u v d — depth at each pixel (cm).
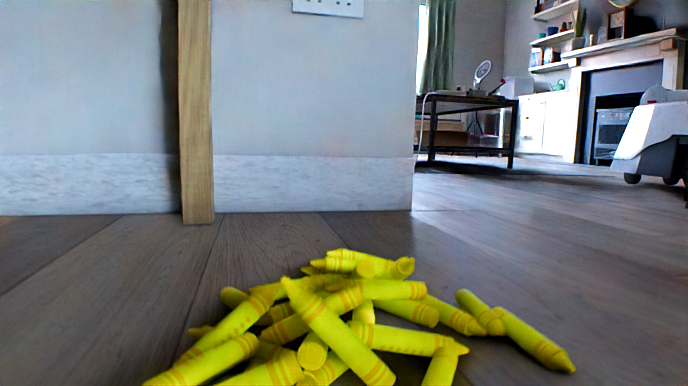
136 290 39.2
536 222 80.9
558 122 426.4
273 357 25.7
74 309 33.9
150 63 74.6
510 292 41.8
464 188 139.4
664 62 290.2
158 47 74.4
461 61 561.0
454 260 52.8
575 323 34.3
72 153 74.2
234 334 26.4
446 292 41.4
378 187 88.0
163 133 77.5
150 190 77.5
